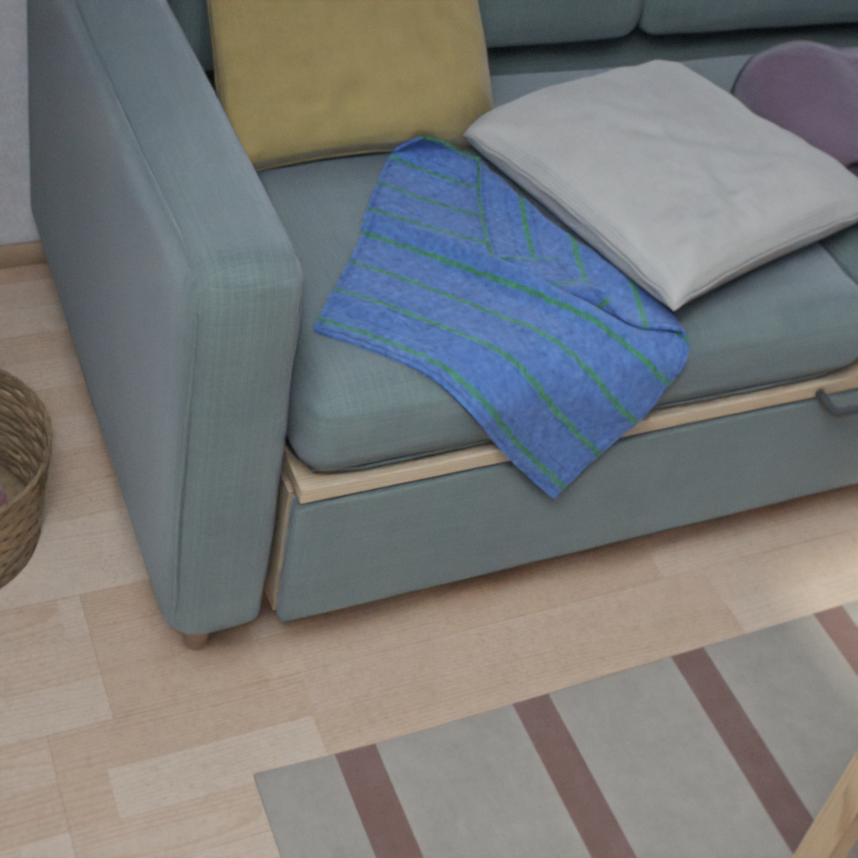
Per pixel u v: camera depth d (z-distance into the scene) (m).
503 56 2.187
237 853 1.539
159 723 1.652
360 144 1.759
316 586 1.633
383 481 1.558
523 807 1.625
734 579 1.956
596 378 1.572
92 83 1.573
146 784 1.588
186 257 1.311
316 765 1.631
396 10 1.763
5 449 1.898
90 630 1.739
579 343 1.573
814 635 1.888
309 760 1.635
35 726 1.625
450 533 1.670
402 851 1.562
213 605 1.576
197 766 1.615
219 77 1.719
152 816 1.559
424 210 1.732
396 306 1.566
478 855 1.571
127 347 1.579
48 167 1.940
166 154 1.416
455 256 1.641
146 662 1.715
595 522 1.778
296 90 1.706
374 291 1.582
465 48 1.791
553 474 1.651
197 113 1.479
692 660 1.827
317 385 1.474
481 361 1.524
